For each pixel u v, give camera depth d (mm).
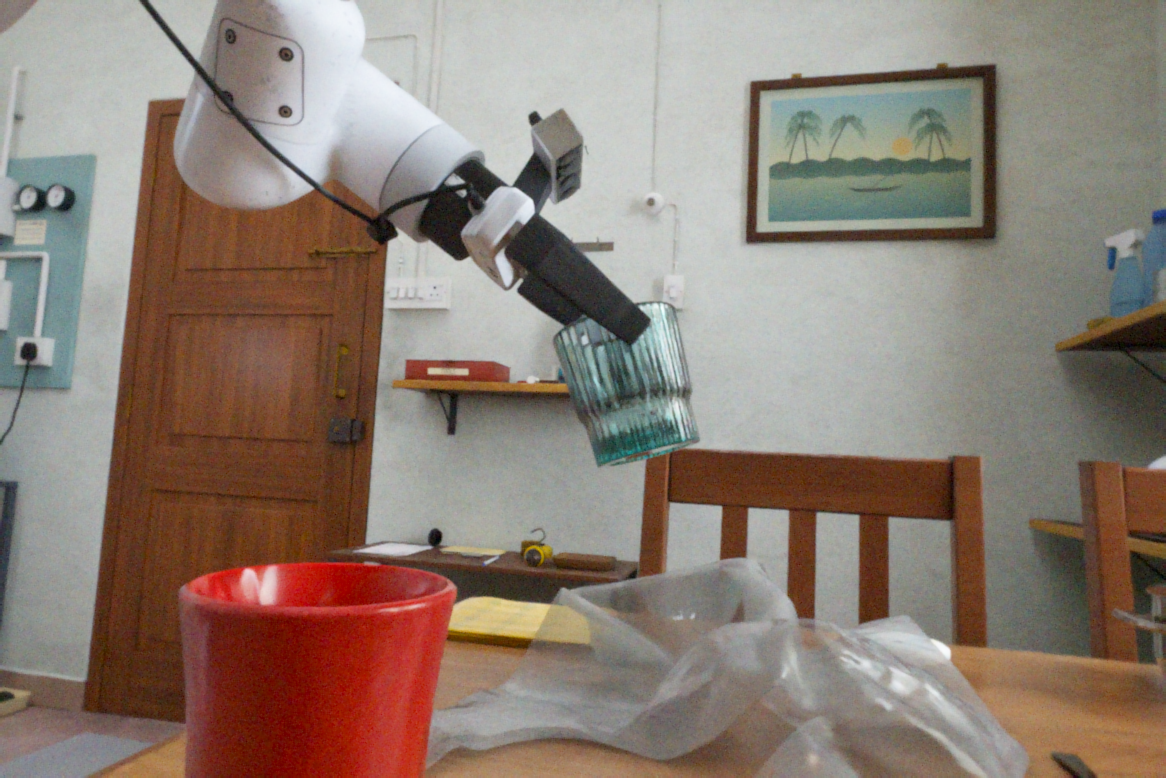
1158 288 1453
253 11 371
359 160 467
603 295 441
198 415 2387
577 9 2216
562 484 2080
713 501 973
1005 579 1801
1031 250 1861
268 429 2323
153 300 2470
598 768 349
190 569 2337
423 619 213
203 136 407
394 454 2207
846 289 1955
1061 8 1902
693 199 2075
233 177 417
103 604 2391
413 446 2196
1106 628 807
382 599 265
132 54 2591
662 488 984
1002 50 1925
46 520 2476
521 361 2144
